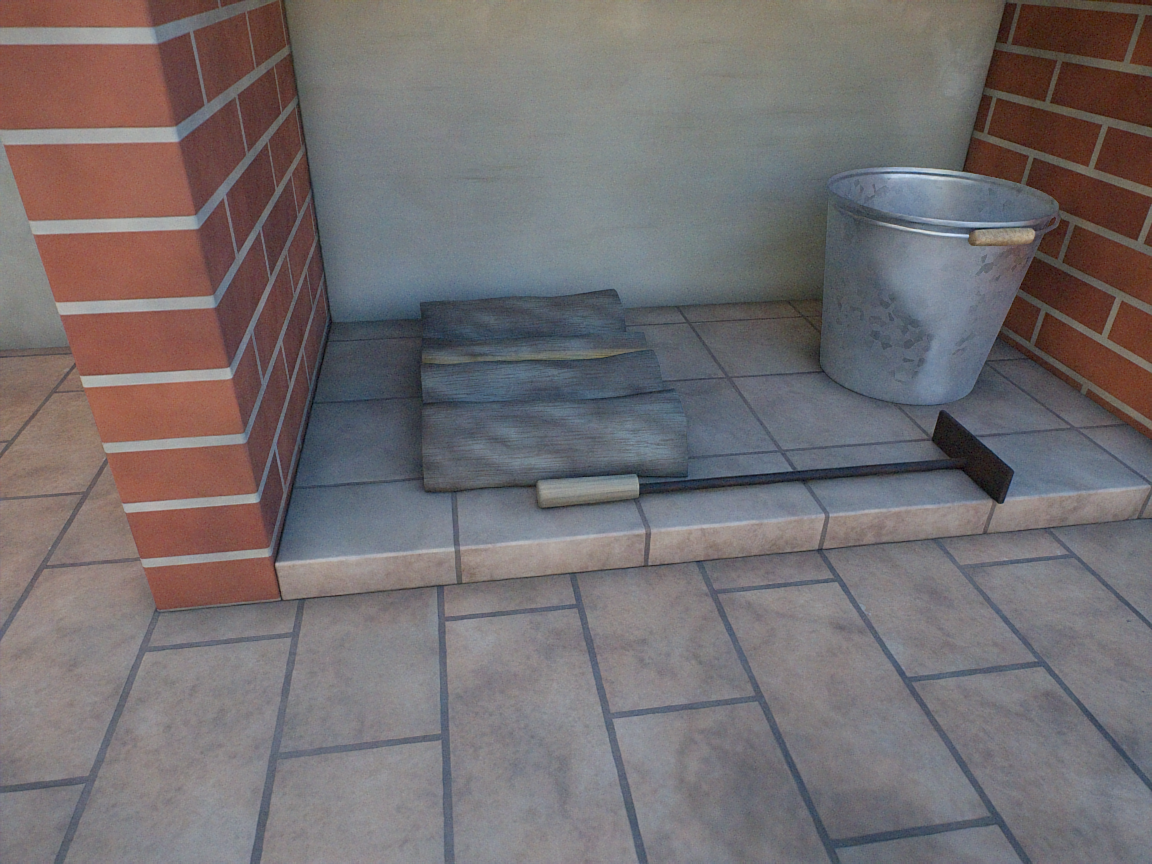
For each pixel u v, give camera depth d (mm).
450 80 1159
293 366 971
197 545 771
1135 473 955
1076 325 1134
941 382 1070
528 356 1069
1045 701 723
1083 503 930
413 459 962
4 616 799
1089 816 627
